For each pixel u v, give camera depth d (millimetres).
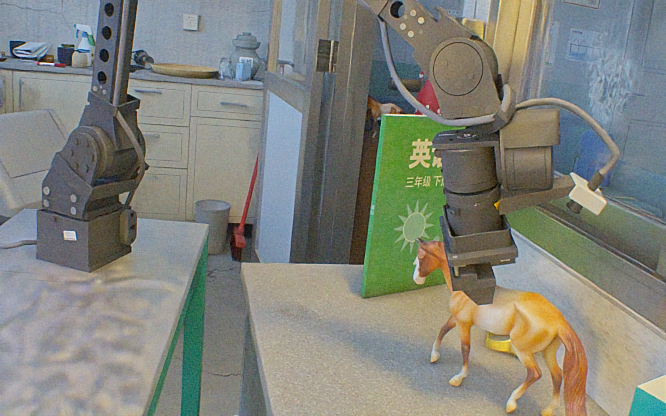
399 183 879
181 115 3214
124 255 865
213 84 3201
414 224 917
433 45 600
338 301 881
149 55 3510
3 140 1624
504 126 577
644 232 683
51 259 807
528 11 942
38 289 730
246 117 3299
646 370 621
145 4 3434
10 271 767
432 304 908
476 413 647
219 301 2699
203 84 3190
